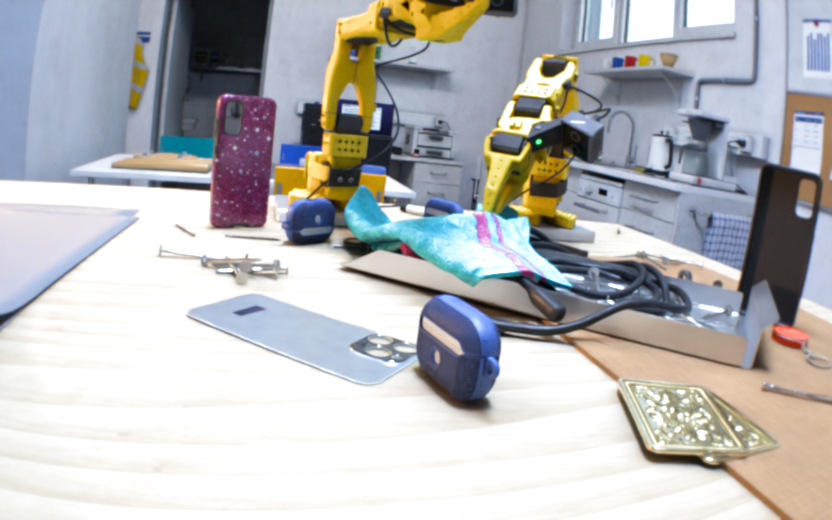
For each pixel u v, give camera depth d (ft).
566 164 2.580
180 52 17.669
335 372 1.072
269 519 0.639
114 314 1.199
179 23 16.761
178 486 0.667
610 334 1.408
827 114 6.663
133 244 1.811
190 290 1.438
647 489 0.765
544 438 0.910
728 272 2.515
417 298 1.610
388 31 1.906
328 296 1.536
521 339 1.371
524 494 0.749
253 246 1.983
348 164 2.407
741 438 0.863
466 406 1.002
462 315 1.005
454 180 16.062
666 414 0.961
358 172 2.408
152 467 0.694
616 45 12.566
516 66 18.038
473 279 1.490
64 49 6.494
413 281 1.680
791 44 7.282
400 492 0.732
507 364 1.211
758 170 8.345
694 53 9.918
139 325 1.163
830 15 6.231
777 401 1.050
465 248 1.583
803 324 1.672
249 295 1.439
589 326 1.433
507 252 1.608
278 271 1.628
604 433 0.937
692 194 7.806
